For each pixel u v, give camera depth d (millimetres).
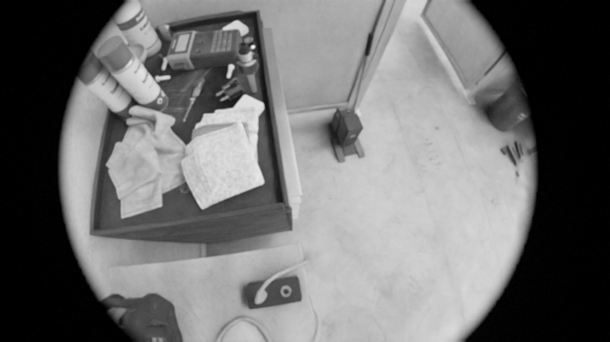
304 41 980
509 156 1503
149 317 312
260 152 487
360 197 1368
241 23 628
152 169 443
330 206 1344
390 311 1130
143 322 289
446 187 1401
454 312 1115
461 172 1444
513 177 1438
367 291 1170
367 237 1280
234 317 407
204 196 436
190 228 473
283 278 416
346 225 1304
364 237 1280
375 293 1166
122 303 295
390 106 1629
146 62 589
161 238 581
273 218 540
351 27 941
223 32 565
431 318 1109
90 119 512
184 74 569
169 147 469
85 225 449
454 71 1804
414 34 1967
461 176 1433
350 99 1459
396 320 1111
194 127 508
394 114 1603
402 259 1235
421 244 1266
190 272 436
